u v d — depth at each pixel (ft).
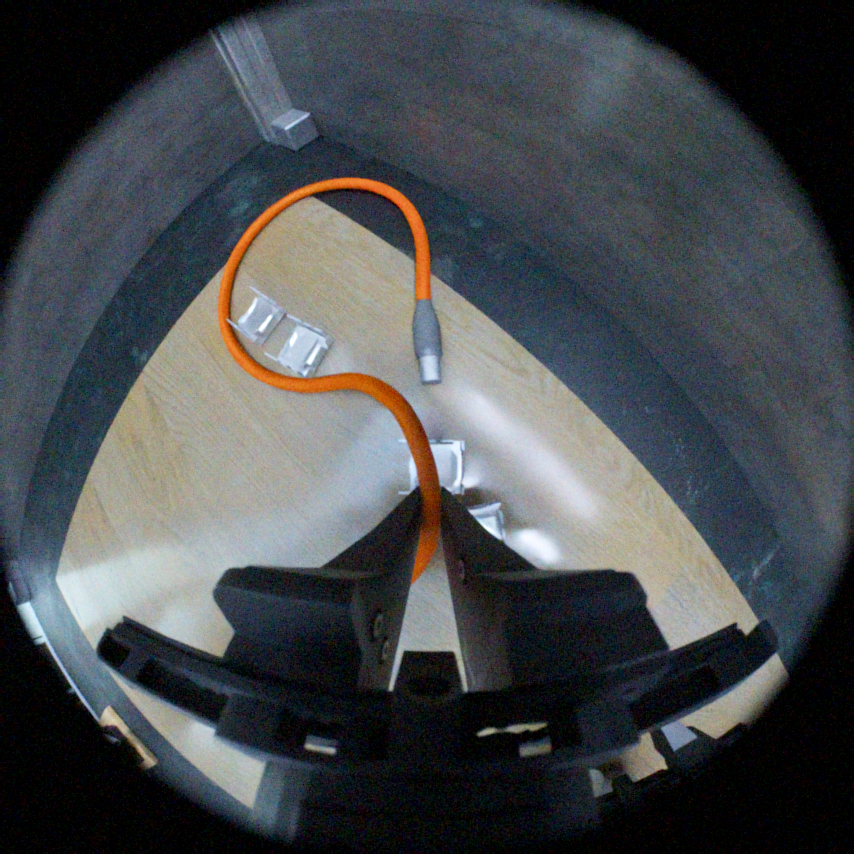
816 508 0.283
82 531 0.516
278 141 0.610
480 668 0.193
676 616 0.431
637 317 0.468
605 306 0.516
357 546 0.255
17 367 0.387
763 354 0.278
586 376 0.505
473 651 0.216
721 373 0.378
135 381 0.557
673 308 0.383
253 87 0.415
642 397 0.495
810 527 0.312
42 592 0.503
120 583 0.494
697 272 0.298
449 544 0.314
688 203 0.234
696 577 0.438
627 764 0.371
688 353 0.420
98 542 0.509
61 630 0.482
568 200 0.381
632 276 0.407
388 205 0.569
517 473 0.488
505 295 0.530
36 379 0.471
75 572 0.502
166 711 0.441
